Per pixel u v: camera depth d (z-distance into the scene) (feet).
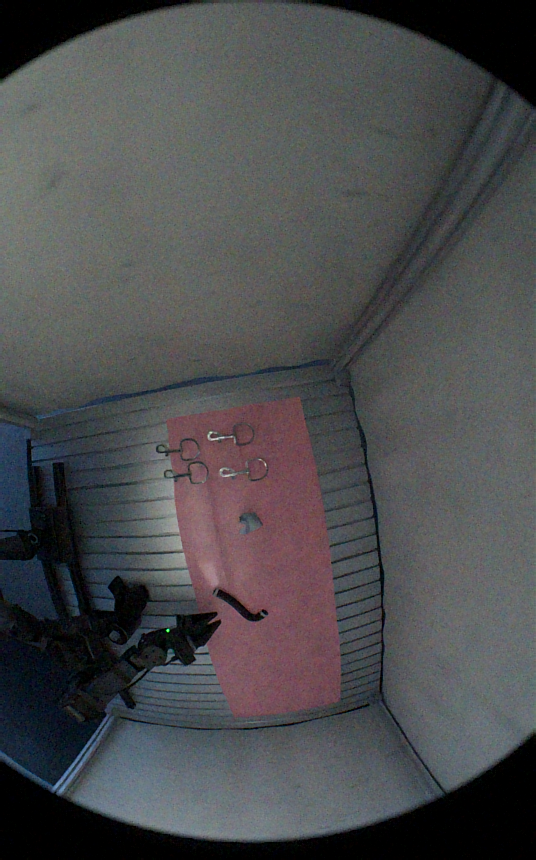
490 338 0.746
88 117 0.243
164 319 1.419
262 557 2.112
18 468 4.662
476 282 0.737
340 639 1.911
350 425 2.344
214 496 2.221
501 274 0.583
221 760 1.015
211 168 0.559
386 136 0.401
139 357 1.764
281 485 2.238
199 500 2.217
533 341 0.531
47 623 1.120
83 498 2.211
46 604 3.979
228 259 1.012
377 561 2.081
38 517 2.012
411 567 1.549
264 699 1.736
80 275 0.870
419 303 1.171
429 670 1.017
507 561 0.671
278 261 1.082
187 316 1.434
